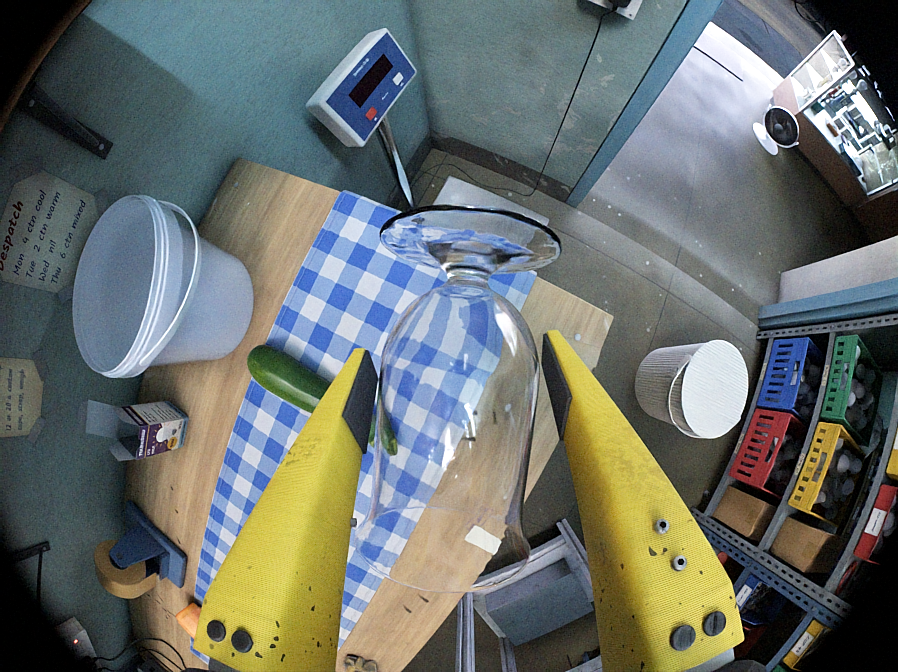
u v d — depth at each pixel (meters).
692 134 1.214
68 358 0.259
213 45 0.269
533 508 1.127
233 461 0.394
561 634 1.058
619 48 0.473
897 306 0.339
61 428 0.254
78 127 0.135
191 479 0.396
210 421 0.401
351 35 0.495
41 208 0.159
